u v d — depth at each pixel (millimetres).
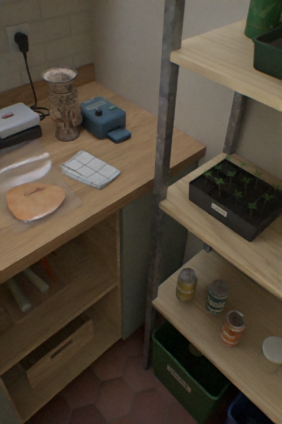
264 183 952
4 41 1189
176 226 1394
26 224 919
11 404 1204
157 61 1212
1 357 1099
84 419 1439
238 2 920
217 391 1535
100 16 1323
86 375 1560
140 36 1220
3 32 1173
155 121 1307
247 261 829
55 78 1115
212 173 979
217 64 672
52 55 1336
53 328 1173
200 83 1120
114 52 1352
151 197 1161
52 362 1404
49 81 1046
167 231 1360
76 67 1435
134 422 1442
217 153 1194
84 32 1384
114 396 1505
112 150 1166
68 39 1351
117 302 1406
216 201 885
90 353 1506
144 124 1289
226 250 849
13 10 1162
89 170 1073
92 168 1081
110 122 1185
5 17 1155
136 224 1176
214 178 964
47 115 1285
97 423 1431
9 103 1290
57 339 1534
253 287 1308
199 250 1499
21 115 1130
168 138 840
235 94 1007
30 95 1334
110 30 1316
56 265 1329
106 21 1311
